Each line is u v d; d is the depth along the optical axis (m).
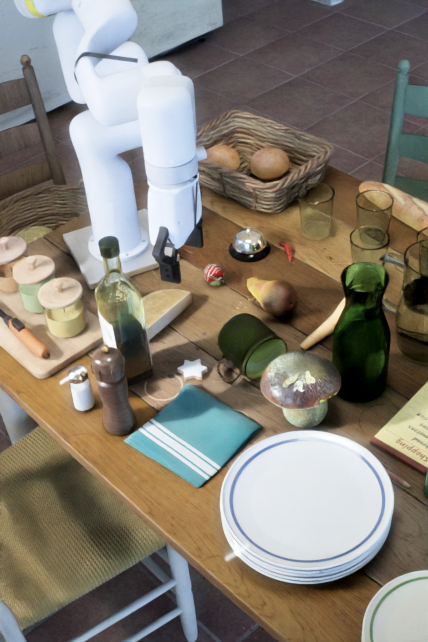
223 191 1.944
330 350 1.550
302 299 1.660
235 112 2.078
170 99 1.178
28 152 3.721
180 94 1.186
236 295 1.689
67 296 1.578
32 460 1.827
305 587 1.188
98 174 1.666
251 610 1.172
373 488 1.246
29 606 1.552
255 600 1.181
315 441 1.324
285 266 1.742
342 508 1.231
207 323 1.637
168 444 1.414
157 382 1.532
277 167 1.944
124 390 1.393
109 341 1.473
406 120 3.618
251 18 4.598
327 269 1.721
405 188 2.180
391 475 1.314
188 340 1.607
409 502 1.278
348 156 3.439
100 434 1.452
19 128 2.331
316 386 1.341
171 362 1.567
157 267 1.778
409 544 1.221
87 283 1.759
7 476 1.798
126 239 1.771
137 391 1.520
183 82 1.208
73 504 1.728
